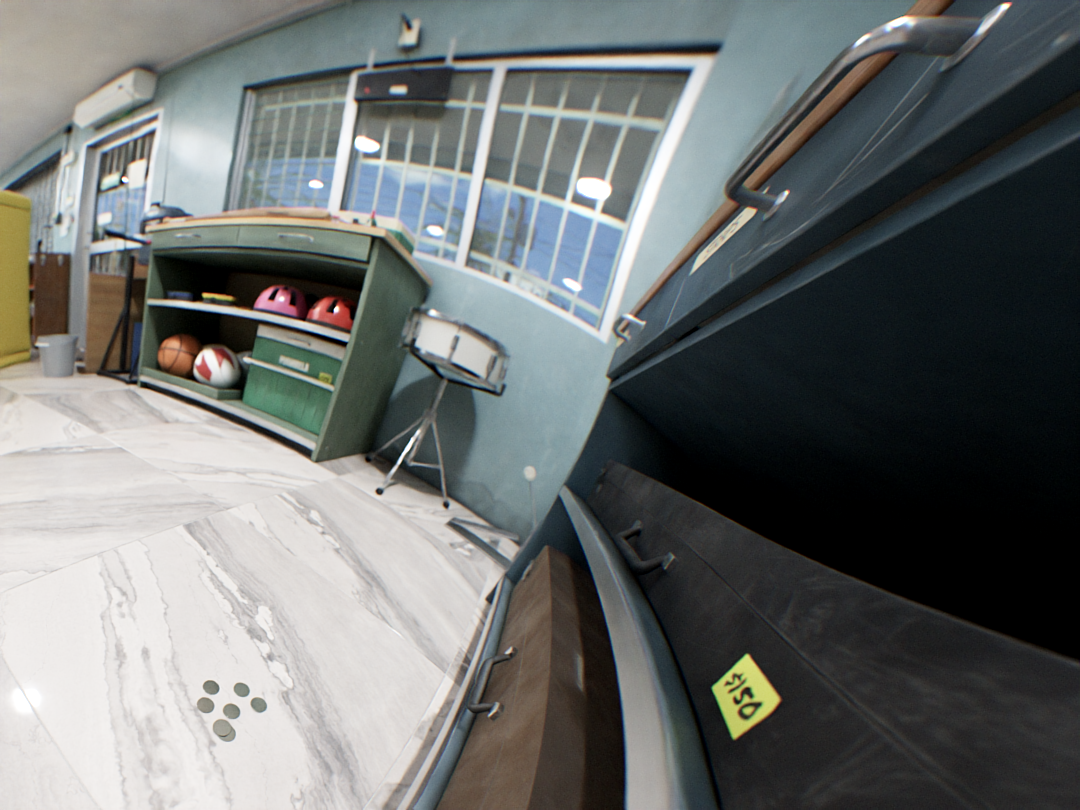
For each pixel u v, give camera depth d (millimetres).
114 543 703
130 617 574
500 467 1034
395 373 1139
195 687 498
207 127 853
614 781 169
